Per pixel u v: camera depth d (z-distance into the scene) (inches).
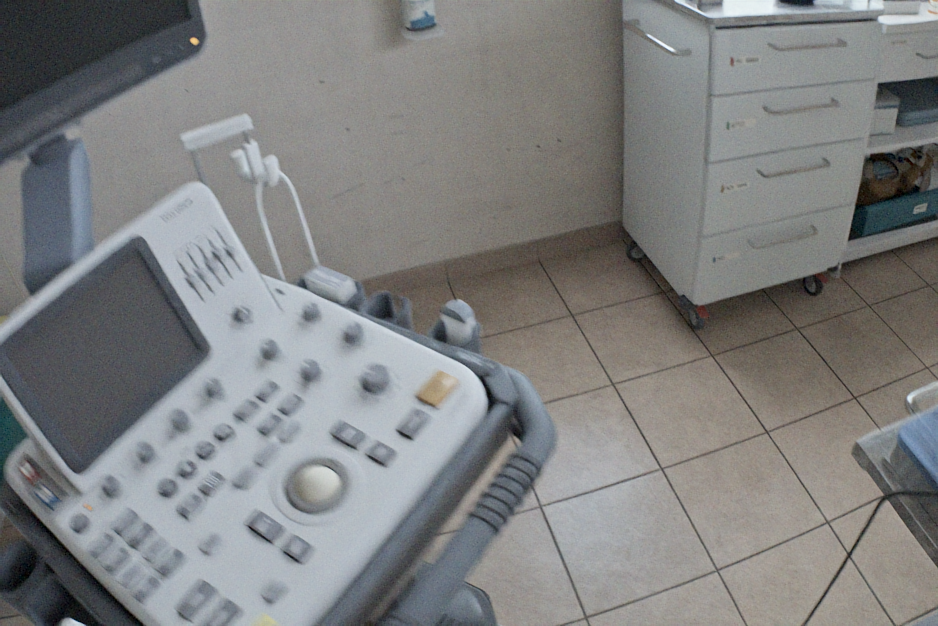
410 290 87.15
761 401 66.86
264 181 37.14
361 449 28.39
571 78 74.79
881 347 69.96
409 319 37.23
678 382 70.40
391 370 31.50
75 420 26.10
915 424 26.17
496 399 31.15
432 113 73.72
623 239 90.46
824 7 54.14
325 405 30.04
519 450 28.91
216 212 31.45
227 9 60.98
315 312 33.49
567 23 70.50
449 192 80.34
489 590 55.19
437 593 24.20
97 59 29.96
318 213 77.83
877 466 26.63
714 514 57.80
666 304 79.89
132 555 24.39
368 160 75.36
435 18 64.59
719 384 69.42
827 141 62.19
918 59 60.93
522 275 86.99
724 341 74.11
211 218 31.26
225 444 28.46
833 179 65.47
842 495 56.68
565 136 79.28
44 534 26.76
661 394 69.46
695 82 58.34
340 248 81.38
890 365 67.71
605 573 55.05
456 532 26.27
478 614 47.05
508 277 86.99
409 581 45.25
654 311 79.19
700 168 62.28
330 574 24.36
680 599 52.07
